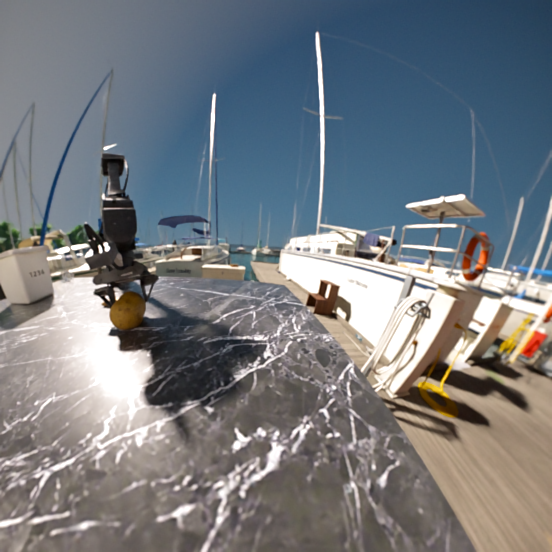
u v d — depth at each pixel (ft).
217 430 0.380
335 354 0.704
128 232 0.698
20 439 0.177
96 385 0.461
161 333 0.866
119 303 0.803
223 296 1.535
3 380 0.304
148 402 0.446
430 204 2.157
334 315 7.885
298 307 1.343
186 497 0.204
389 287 4.501
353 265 6.825
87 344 0.683
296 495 0.199
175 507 0.180
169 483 0.229
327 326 6.808
